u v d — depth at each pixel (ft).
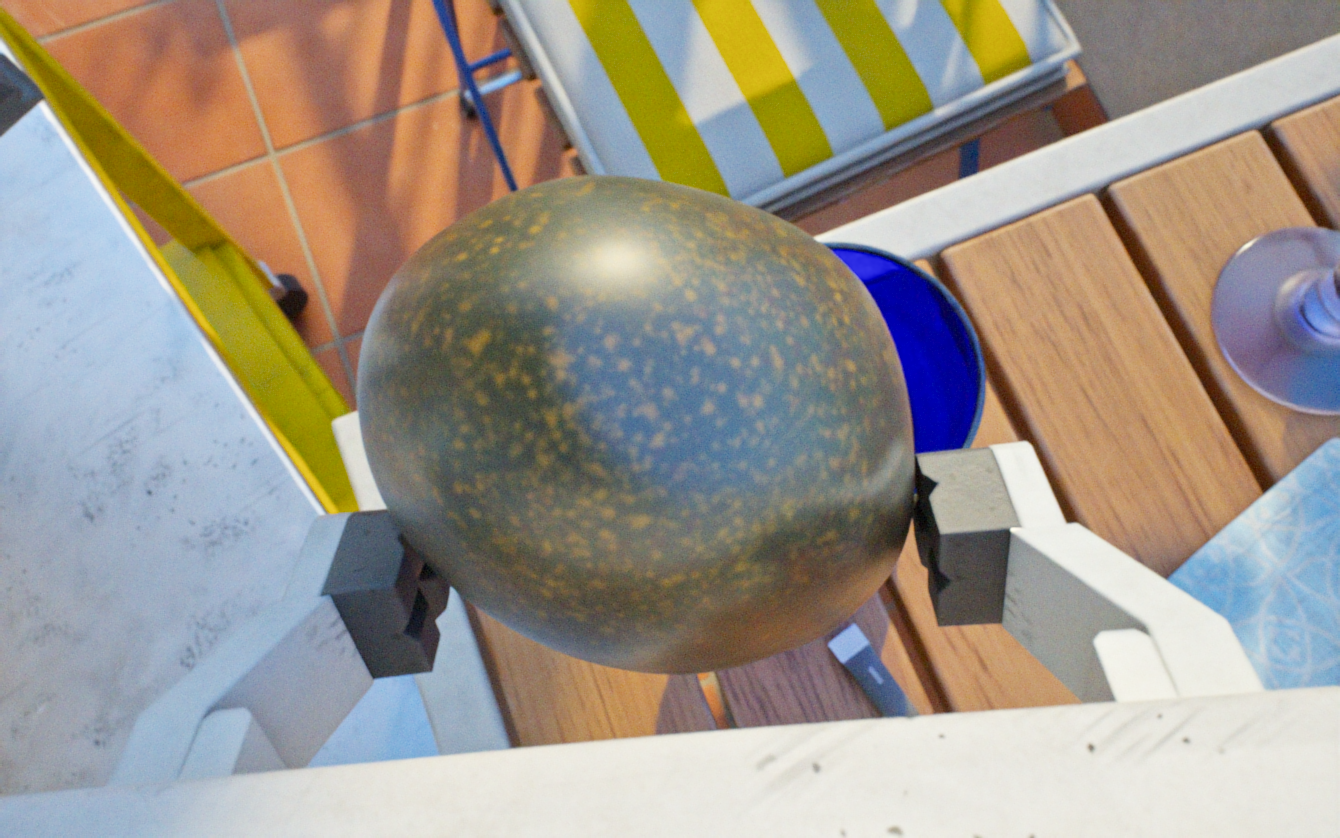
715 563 0.343
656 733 1.186
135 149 2.694
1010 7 2.341
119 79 4.142
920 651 1.229
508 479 0.332
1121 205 1.346
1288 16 2.819
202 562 1.719
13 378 1.804
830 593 0.390
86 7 4.227
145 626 1.694
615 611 0.358
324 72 4.138
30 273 1.853
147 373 1.803
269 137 4.075
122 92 4.128
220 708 0.392
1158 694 0.336
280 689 0.417
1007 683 1.195
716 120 2.277
